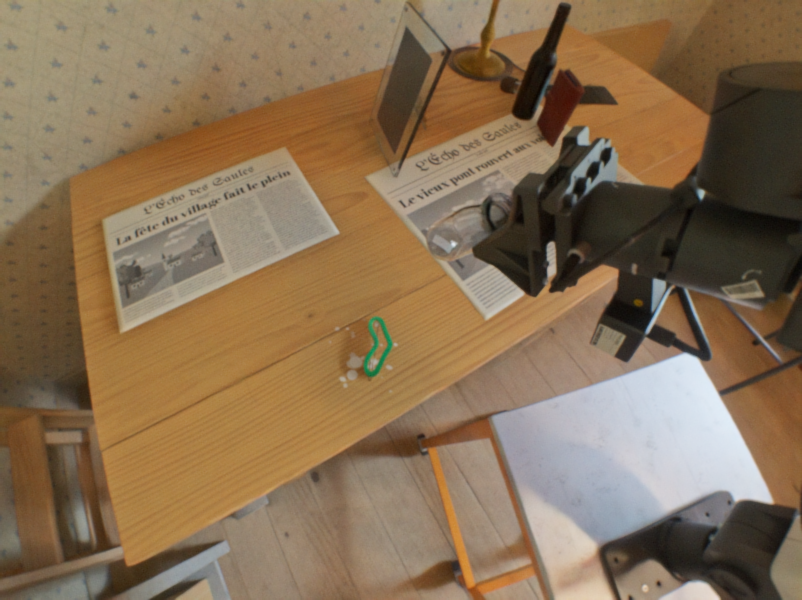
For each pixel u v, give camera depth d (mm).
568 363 1272
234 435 416
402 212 590
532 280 245
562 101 612
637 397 416
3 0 395
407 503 1051
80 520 932
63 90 533
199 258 532
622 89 802
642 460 380
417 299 509
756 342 1285
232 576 946
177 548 975
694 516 340
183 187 607
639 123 734
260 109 733
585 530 347
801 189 114
